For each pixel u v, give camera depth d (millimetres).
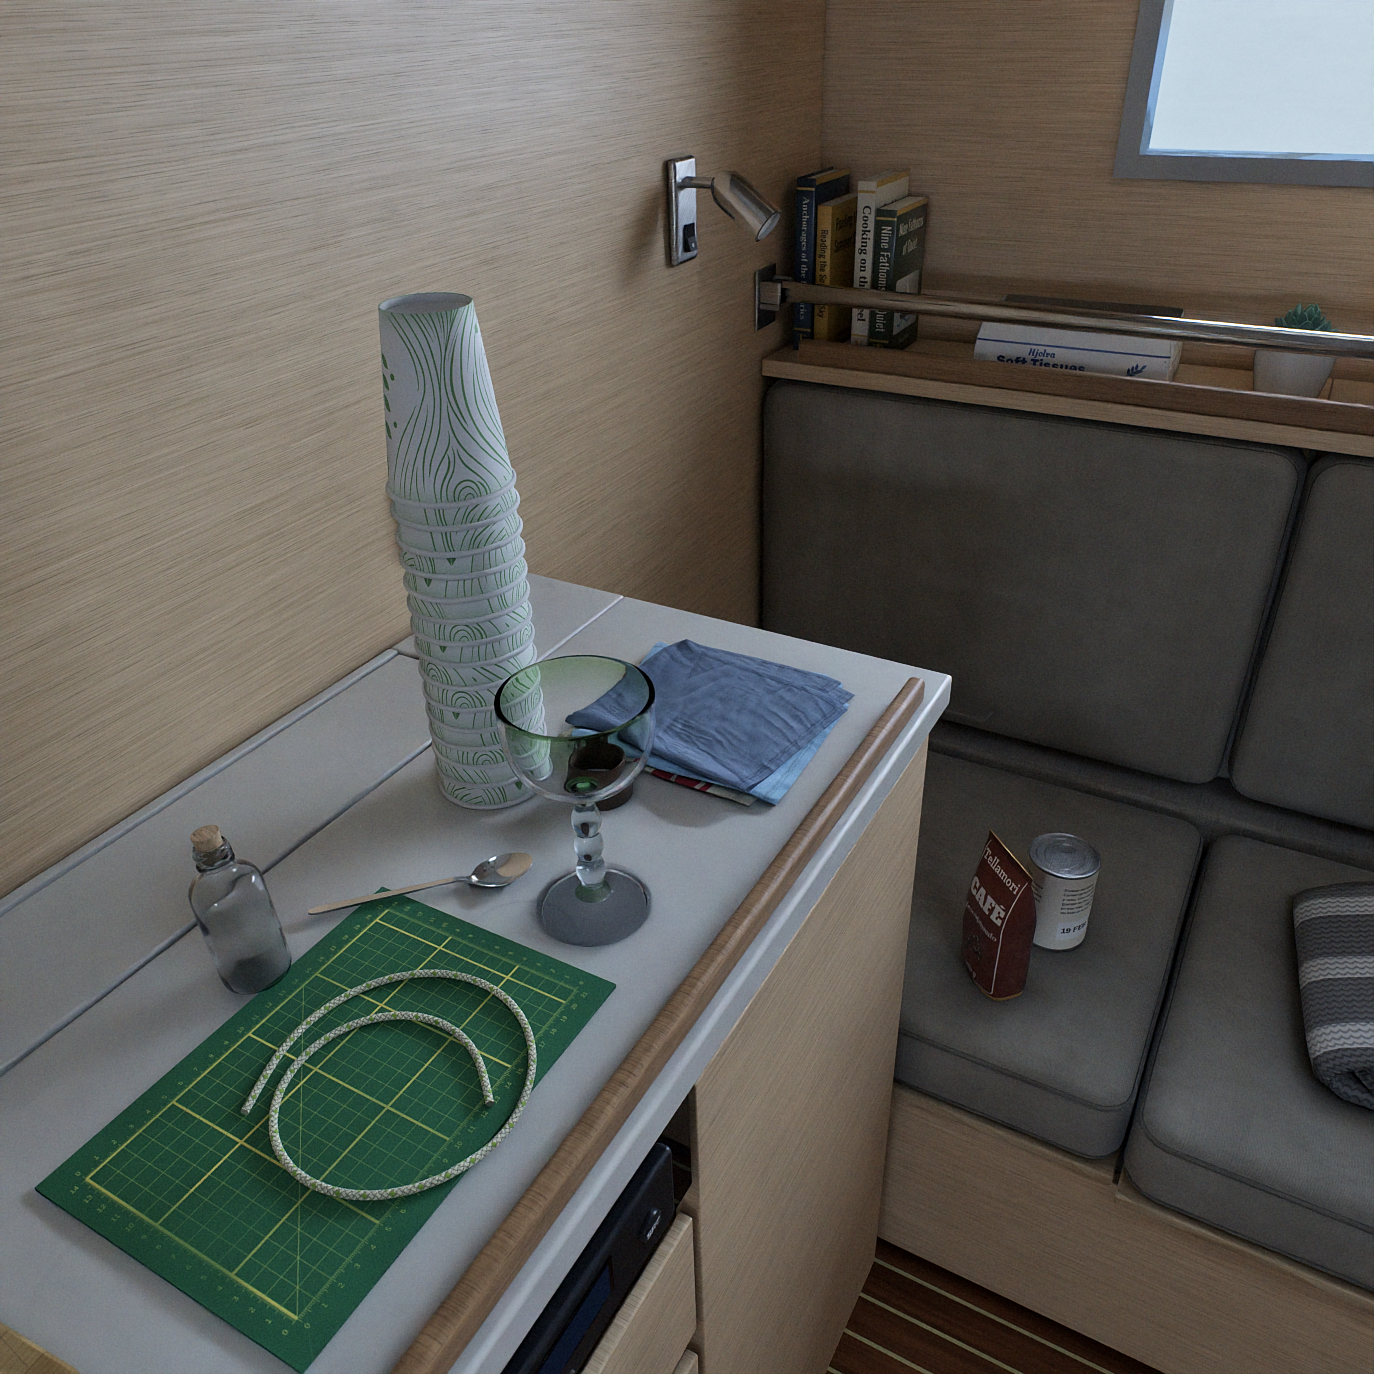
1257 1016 1173
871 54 1424
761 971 668
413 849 748
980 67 1377
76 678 732
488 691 737
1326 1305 1087
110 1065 601
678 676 905
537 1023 615
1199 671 1377
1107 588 1383
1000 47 1358
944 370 1378
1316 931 1215
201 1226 518
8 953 675
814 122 1469
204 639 813
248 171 753
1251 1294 1129
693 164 1212
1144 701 1428
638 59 1102
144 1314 486
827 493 1512
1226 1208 1053
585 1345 571
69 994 646
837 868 758
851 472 1480
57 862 746
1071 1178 1178
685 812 775
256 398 803
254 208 764
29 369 658
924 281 1526
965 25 1363
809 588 1600
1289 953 1247
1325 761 1350
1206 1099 1089
